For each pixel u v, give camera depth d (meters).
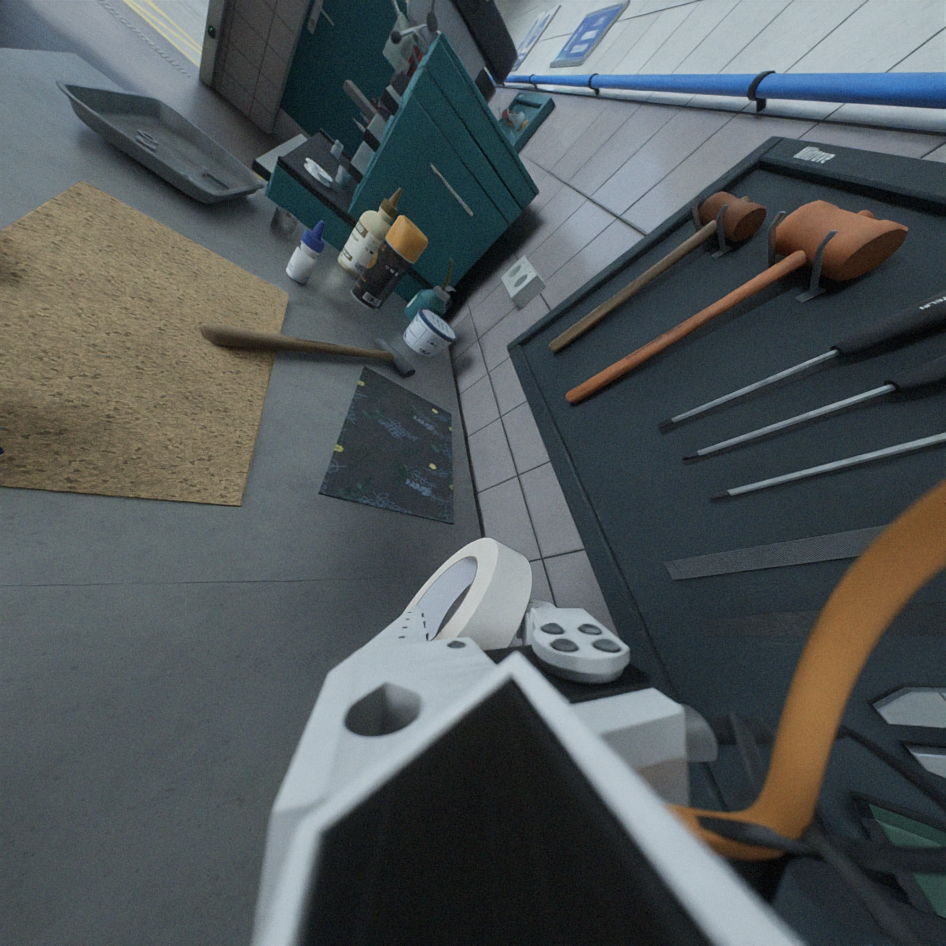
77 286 0.272
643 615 0.308
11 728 0.151
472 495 0.550
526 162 0.973
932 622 0.195
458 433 0.635
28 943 0.130
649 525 0.333
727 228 0.356
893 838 0.167
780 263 0.299
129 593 0.201
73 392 0.232
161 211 0.387
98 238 0.308
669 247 0.443
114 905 0.146
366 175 0.653
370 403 0.476
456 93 0.544
